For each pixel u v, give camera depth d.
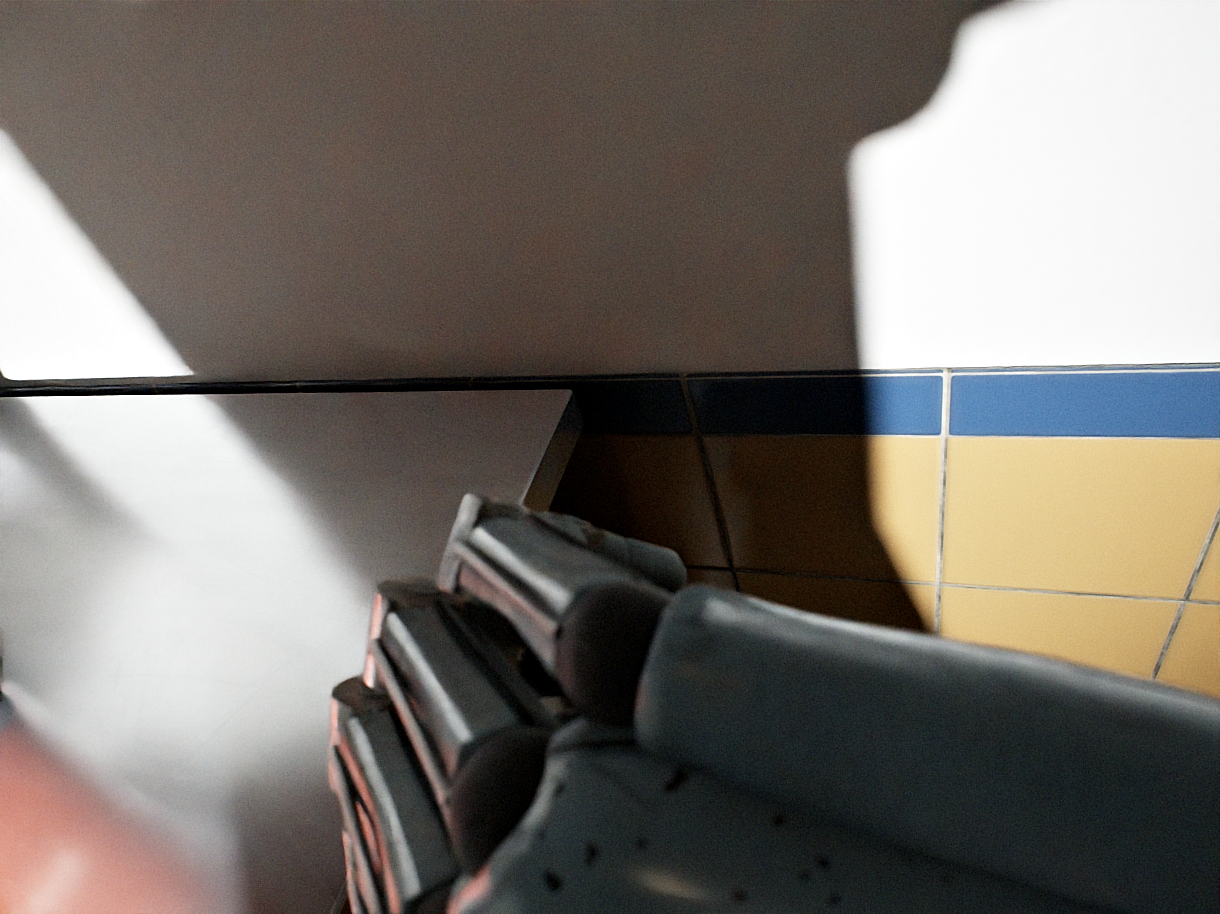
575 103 0.382
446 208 0.446
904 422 0.465
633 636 0.083
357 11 0.376
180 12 0.401
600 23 0.351
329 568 0.422
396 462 0.472
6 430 0.626
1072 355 0.409
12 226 0.555
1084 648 0.577
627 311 0.466
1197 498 0.451
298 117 0.428
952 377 0.433
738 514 0.570
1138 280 0.371
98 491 0.530
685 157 0.387
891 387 0.449
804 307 0.432
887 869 0.073
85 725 0.387
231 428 0.544
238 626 0.409
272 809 0.329
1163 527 0.473
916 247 0.389
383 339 0.539
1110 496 0.467
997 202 0.363
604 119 0.384
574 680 0.085
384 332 0.534
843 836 0.075
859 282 0.412
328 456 0.493
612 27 0.351
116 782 0.358
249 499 0.482
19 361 0.682
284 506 0.469
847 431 0.482
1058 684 0.076
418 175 0.435
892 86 0.339
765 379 0.469
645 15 0.344
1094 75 0.315
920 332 0.424
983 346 0.420
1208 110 0.313
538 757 0.089
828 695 0.076
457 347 0.526
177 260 0.536
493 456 0.453
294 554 0.437
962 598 0.572
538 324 0.492
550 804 0.082
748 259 0.419
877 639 0.081
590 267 0.450
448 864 0.102
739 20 0.336
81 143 0.482
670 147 0.385
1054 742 0.071
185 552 0.462
